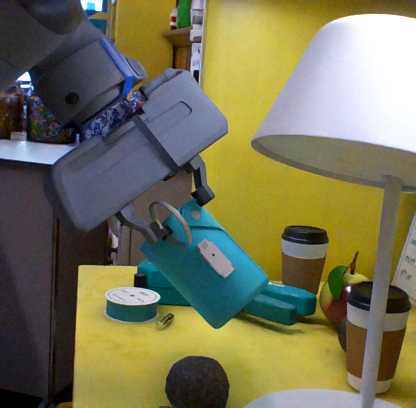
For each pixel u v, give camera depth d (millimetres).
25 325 2512
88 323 949
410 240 1169
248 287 782
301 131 550
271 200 1163
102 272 1169
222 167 1141
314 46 600
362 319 782
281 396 743
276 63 1121
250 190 1155
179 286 801
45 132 3521
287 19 1110
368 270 1212
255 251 1176
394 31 561
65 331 2581
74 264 2581
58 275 2482
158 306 1031
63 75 728
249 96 1125
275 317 958
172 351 879
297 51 1122
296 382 818
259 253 1178
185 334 935
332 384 819
